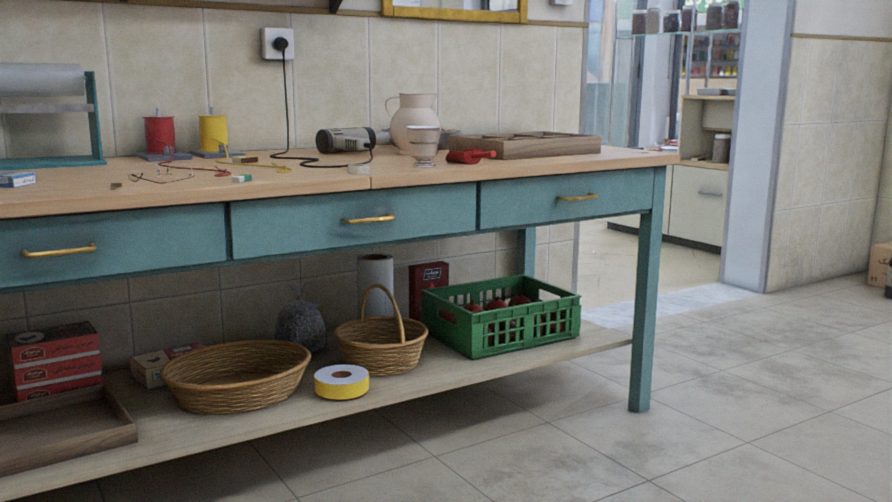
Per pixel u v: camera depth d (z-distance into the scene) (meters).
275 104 2.243
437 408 2.414
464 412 2.386
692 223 4.597
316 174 1.712
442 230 1.848
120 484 1.961
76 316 2.063
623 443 2.192
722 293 3.716
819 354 2.907
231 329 2.303
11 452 1.641
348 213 1.704
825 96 3.680
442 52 2.509
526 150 2.053
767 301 3.588
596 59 5.747
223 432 1.759
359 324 2.258
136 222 1.467
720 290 3.768
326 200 1.670
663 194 2.253
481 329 2.197
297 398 1.945
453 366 2.164
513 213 1.956
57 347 1.877
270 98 2.232
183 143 2.125
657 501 1.895
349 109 2.371
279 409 1.881
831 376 2.695
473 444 2.180
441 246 2.655
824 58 3.618
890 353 2.924
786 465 2.076
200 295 2.233
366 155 2.124
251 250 1.600
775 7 3.489
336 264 2.450
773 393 2.546
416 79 2.477
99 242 1.438
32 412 1.828
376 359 2.061
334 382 1.927
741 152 3.723
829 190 3.851
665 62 5.307
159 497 1.901
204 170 1.770
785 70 3.481
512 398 2.492
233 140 2.197
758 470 2.048
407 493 1.923
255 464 2.062
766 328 3.203
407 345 2.064
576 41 2.801
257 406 1.875
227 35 2.133
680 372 2.720
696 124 4.657
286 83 2.249
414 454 2.120
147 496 1.905
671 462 2.086
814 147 3.713
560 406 2.434
